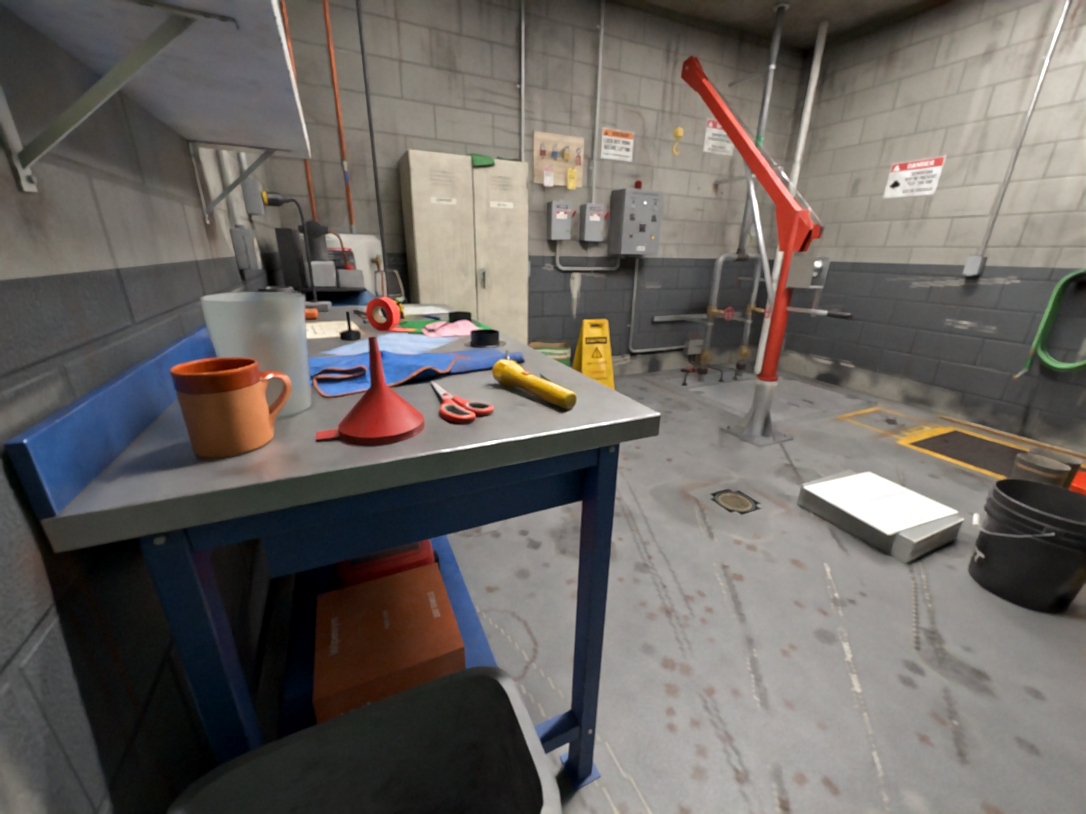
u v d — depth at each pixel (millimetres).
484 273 2860
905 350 3510
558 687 1187
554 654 1283
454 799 676
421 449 533
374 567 1028
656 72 3409
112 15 453
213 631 525
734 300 4530
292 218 2706
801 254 2472
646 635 1354
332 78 2364
